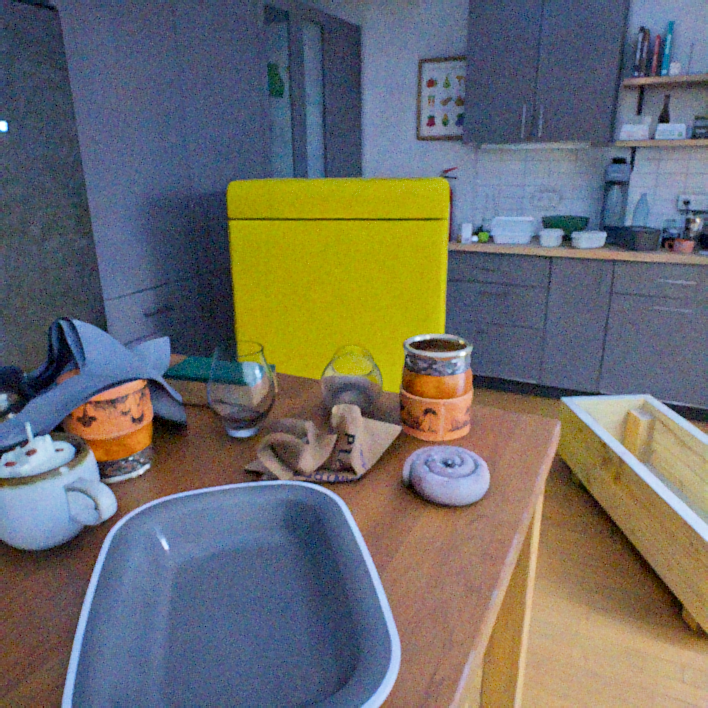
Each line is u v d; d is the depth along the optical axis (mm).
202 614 455
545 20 3105
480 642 438
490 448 719
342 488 636
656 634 1790
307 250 2181
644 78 3069
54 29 1930
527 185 3709
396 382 2299
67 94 2003
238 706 378
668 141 3104
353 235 2145
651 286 3046
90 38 2109
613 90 3062
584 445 2451
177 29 2469
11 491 500
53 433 582
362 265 2175
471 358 3606
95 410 615
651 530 1970
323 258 2183
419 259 2144
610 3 2958
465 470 604
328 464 661
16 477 502
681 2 3109
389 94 3933
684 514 1803
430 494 596
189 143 2620
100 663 370
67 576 507
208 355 2933
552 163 3608
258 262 2216
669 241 3050
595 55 3051
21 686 402
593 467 2376
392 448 722
